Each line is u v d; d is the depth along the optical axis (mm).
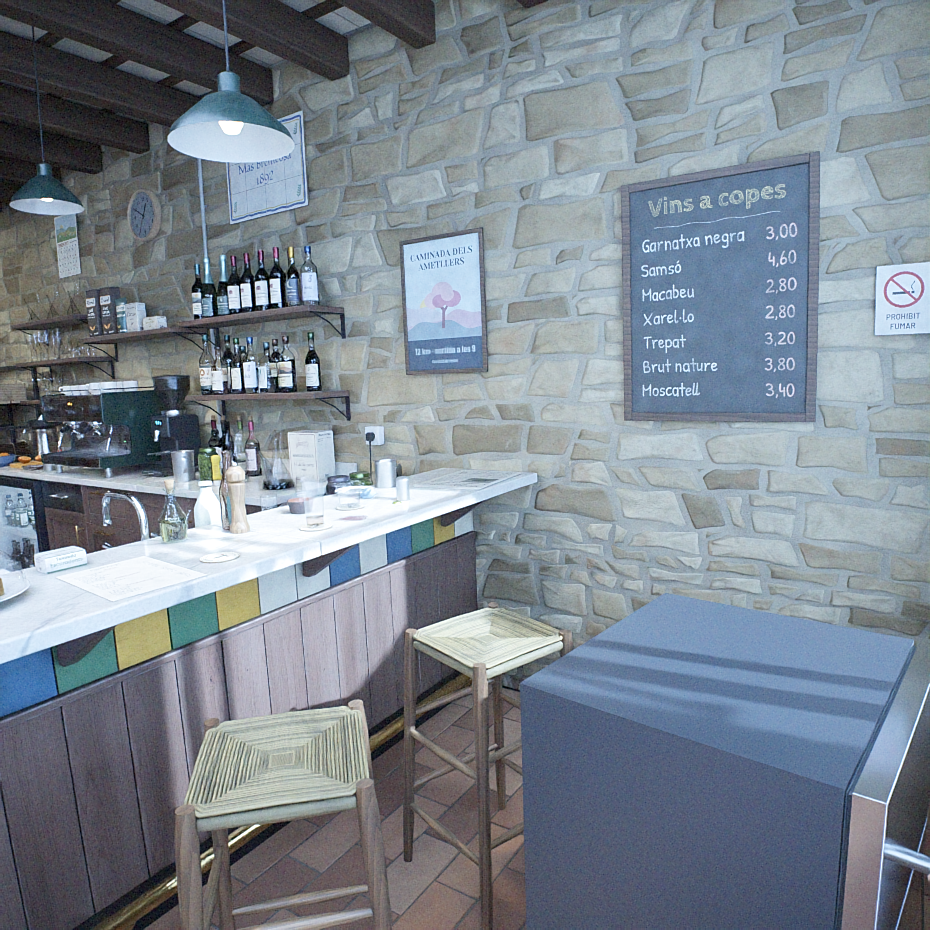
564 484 2742
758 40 2134
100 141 3699
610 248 2491
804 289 2145
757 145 2182
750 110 2168
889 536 2121
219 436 3834
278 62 3296
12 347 5211
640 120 2377
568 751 1132
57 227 4578
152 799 1716
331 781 1191
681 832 1007
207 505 2026
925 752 1139
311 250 3312
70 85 2994
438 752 1767
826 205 2093
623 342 2493
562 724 1133
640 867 1064
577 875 1153
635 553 2603
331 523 1965
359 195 3102
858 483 2150
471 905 1775
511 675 3015
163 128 3840
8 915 1421
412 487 2536
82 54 3054
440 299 2919
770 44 2112
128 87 3226
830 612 2249
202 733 1841
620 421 2567
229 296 3373
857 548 2185
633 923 1087
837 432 2172
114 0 2587
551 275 2638
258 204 3454
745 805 933
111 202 4222
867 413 2117
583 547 2724
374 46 2947
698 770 975
